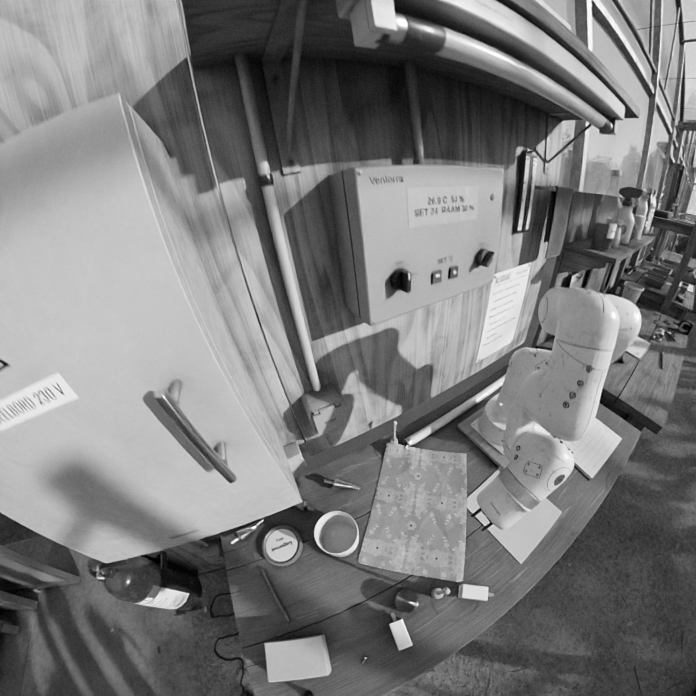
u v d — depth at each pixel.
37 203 0.096
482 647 0.590
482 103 0.329
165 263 0.159
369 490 0.561
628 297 0.987
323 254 0.373
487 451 0.569
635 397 0.565
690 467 0.785
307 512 0.532
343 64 0.235
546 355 0.436
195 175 0.248
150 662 0.572
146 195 0.131
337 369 0.500
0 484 0.149
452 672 0.538
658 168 7.735
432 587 0.357
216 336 0.251
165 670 0.556
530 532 0.390
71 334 0.145
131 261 0.146
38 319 0.126
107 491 0.224
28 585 0.663
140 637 0.661
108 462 0.209
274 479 0.337
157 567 0.538
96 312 0.149
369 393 0.579
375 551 0.437
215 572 0.999
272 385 0.453
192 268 0.228
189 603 0.580
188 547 0.627
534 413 0.293
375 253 0.314
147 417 0.208
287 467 0.421
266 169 0.262
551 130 0.412
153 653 0.611
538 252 0.618
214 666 0.609
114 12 0.105
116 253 0.139
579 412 0.231
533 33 0.126
